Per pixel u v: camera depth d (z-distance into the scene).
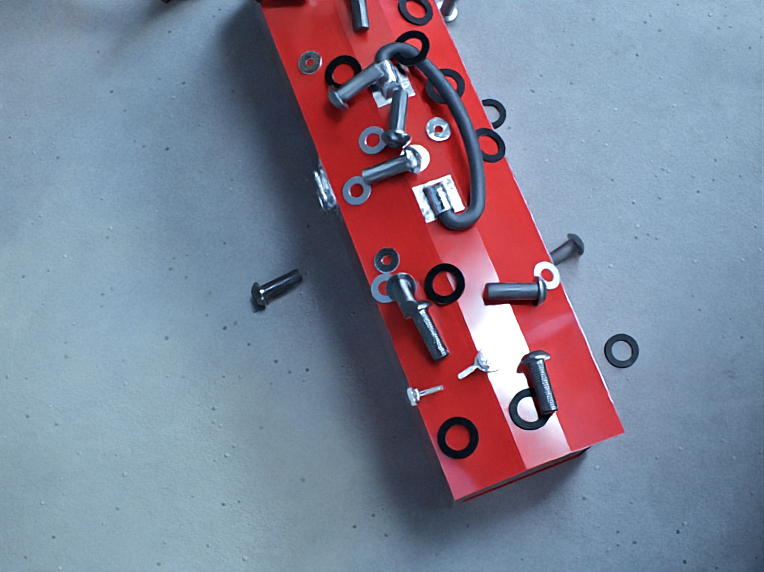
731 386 0.882
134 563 0.842
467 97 0.812
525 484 0.861
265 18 0.828
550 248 0.912
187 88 0.949
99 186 0.925
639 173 0.931
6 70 0.954
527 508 0.856
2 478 0.858
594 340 0.892
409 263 0.767
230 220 0.917
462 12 0.971
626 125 0.942
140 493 0.856
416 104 0.792
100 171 0.929
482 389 0.740
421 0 0.828
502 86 0.951
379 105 0.791
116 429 0.870
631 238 0.915
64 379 0.880
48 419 0.871
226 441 0.868
